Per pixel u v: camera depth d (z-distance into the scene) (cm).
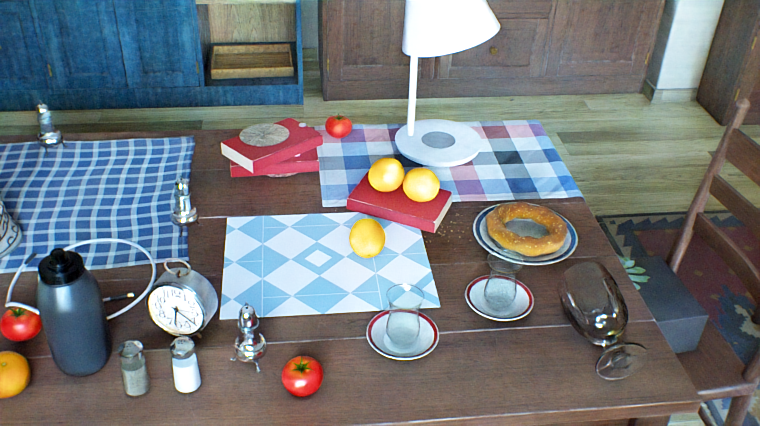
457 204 151.2
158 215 144.8
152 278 129.4
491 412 109.1
